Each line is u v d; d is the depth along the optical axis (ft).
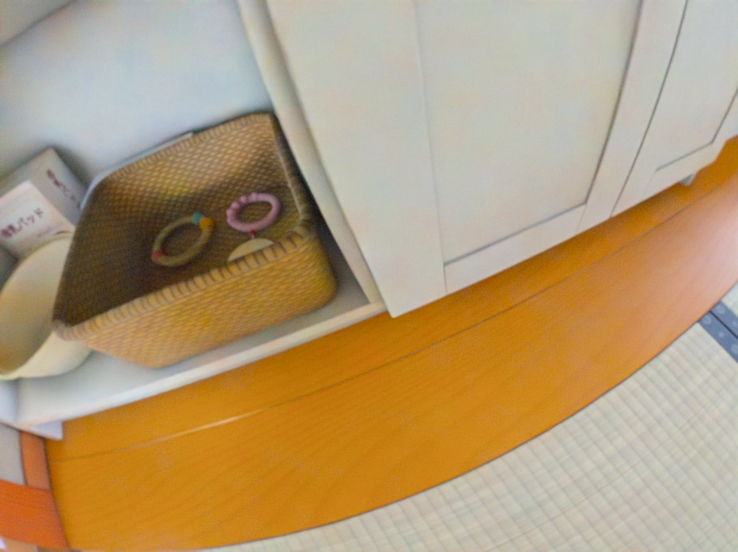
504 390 1.091
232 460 0.879
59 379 0.761
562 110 0.753
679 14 0.661
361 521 0.760
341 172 0.586
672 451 0.847
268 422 1.002
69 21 0.793
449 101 0.598
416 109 0.564
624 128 0.908
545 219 1.089
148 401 1.003
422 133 0.608
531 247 1.158
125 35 1.006
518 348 1.206
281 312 0.945
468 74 0.573
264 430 0.978
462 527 0.746
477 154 0.731
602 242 1.544
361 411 1.050
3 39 0.526
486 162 0.763
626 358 1.132
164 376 0.847
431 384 1.122
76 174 1.256
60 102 0.993
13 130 0.886
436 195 0.765
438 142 0.658
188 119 1.460
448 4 0.457
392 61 0.479
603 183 1.083
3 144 0.878
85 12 0.817
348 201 0.641
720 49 0.880
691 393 0.990
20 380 0.704
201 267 1.165
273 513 0.751
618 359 1.133
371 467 0.902
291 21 0.368
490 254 1.053
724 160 1.986
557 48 0.612
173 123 1.428
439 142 0.659
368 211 0.684
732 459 0.766
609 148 0.945
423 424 1.015
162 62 1.196
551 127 0.779
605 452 0.890
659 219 1.627
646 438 0.901
